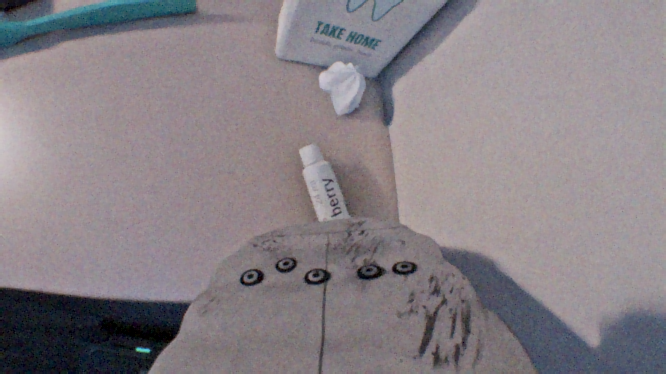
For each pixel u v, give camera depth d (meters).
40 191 0.100
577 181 0.092
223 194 0.177
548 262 0.104
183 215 0.159
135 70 0.158
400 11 0.179
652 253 0.052
